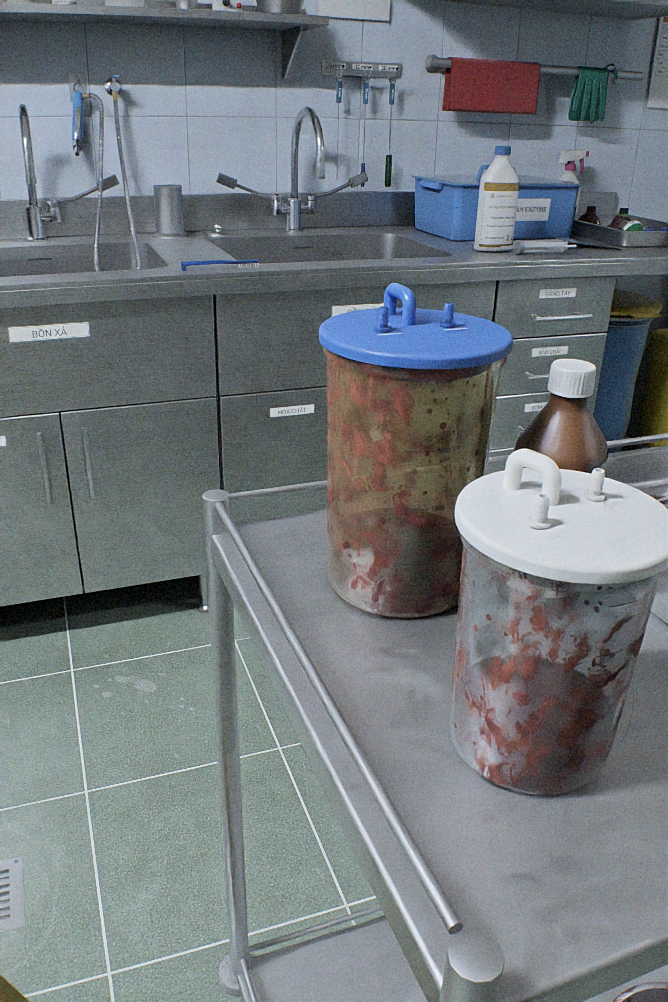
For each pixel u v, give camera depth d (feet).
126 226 7.066
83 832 4.801
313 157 7.414
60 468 5.780
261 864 4.634
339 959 3.462
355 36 7.069
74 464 5.804
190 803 5.037
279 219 7.499
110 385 5.646
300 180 7.466
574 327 6.771
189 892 4.448
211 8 6.548
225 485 6.294
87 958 4.062
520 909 1.289
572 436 1.868
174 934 4.208
